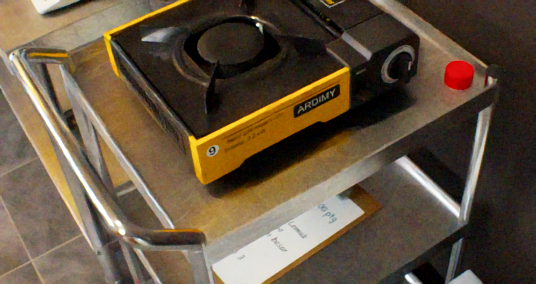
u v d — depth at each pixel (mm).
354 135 966
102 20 1243
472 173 1127
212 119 883
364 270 1184
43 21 1218
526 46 1012
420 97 1009
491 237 1304
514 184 1177
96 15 1230
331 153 946
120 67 1008
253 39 968
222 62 942
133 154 966
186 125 932
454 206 1250
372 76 956
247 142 895
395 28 961
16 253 1875
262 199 900
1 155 2132
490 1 1036
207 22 1017
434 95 1010
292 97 894
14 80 2057
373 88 973
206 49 960
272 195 903
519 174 1154
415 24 1115
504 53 1060
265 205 893
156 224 1276
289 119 914
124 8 1254
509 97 1094
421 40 1095
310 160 940
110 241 1638
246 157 911
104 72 1088
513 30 1021
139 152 968
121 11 1254
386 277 1153
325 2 1010
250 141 897
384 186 1305
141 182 904
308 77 925
